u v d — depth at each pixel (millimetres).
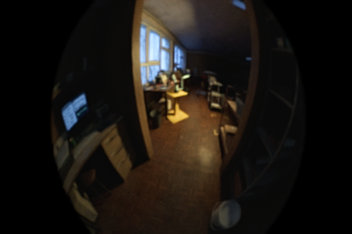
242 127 693
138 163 1221
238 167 892
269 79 343
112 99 987
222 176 1036
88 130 594
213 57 6826
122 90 861
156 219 601
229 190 839
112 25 469
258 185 416
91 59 555
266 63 328
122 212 539
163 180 1047
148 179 1031
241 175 878
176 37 3872
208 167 1208
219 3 755
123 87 837
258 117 559
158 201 798
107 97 1011
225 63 6685
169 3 1059
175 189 950
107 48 637
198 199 826
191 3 1035
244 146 737
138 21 516
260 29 197
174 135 1824
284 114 361
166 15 1637
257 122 558
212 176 1075
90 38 348
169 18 1839
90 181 363
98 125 711
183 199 838
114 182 842
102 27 457
